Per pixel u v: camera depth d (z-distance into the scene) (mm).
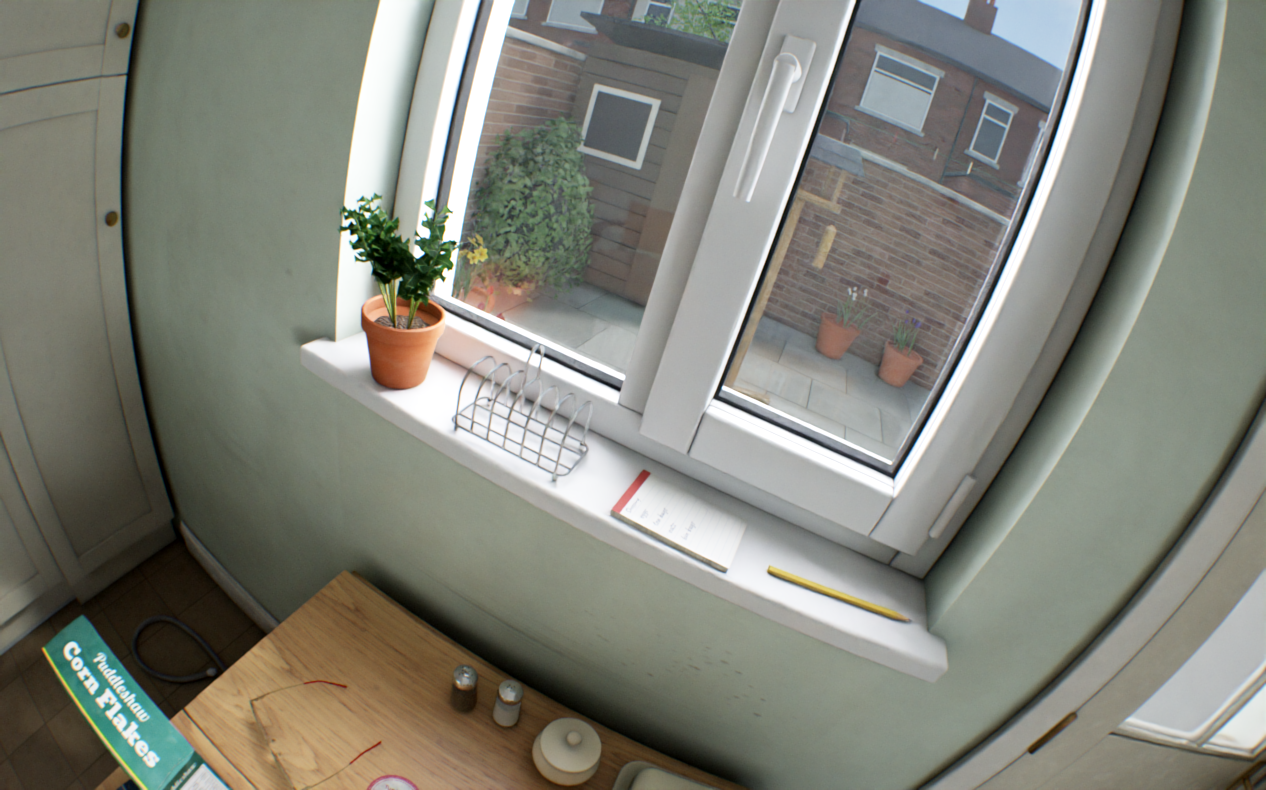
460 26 527
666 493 581
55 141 558
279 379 732
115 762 651
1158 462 349
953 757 547
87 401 856
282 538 933
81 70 538
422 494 685
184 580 1210
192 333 820
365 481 728
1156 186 318
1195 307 296
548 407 663
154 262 817
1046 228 384
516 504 624
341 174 549
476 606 737
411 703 614
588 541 605
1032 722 469
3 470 629
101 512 951
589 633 668
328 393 690
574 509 534
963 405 467
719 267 507
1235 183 243
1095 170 346
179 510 1238
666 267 548
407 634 706
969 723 518
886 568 575
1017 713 486
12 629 660
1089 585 410
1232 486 304
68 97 539
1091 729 461
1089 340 397
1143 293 320
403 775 520
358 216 556
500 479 556
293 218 603
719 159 490
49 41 426
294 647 609
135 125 717
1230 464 309
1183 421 328
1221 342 291
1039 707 459
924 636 488
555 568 642
